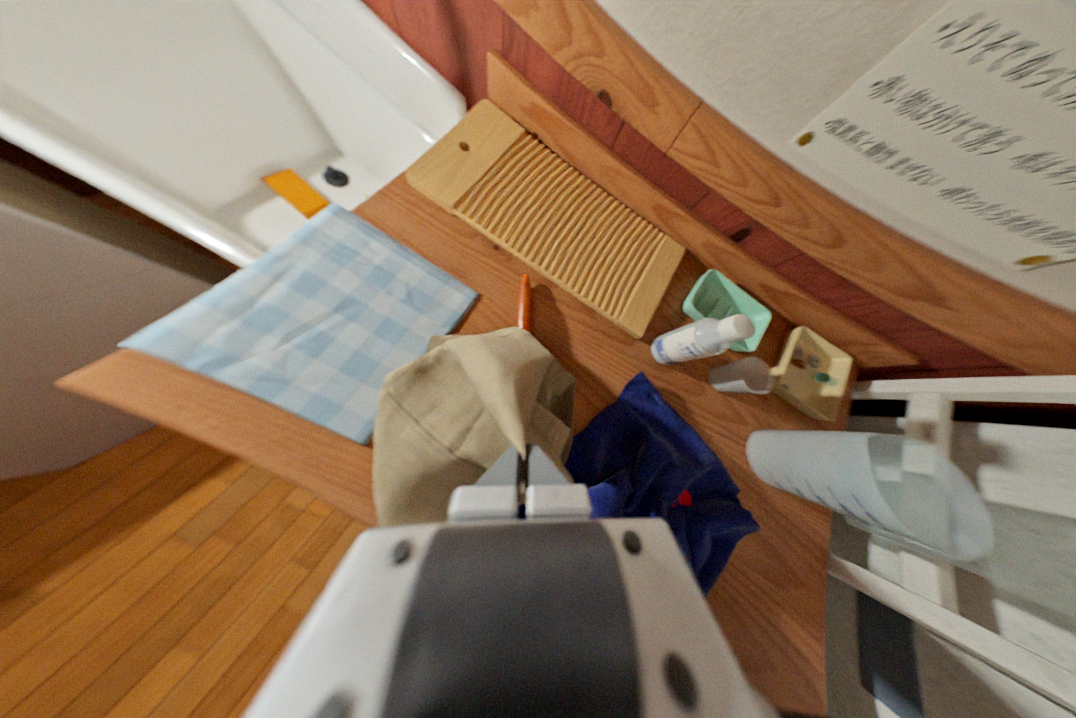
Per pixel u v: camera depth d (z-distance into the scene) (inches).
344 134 26.50
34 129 16.35
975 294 12.85
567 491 4.13
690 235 16.16
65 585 31.85
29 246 19.37
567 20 12.18
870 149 11.15
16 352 23.09
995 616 12.81
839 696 14.23
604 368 13.90
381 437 10.12
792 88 10.89
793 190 12.42
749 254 15.64
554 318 13.96
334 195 28.02
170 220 15.77
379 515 9.63
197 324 10.40
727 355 15.96
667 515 12.18
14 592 31.47
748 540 13.37
